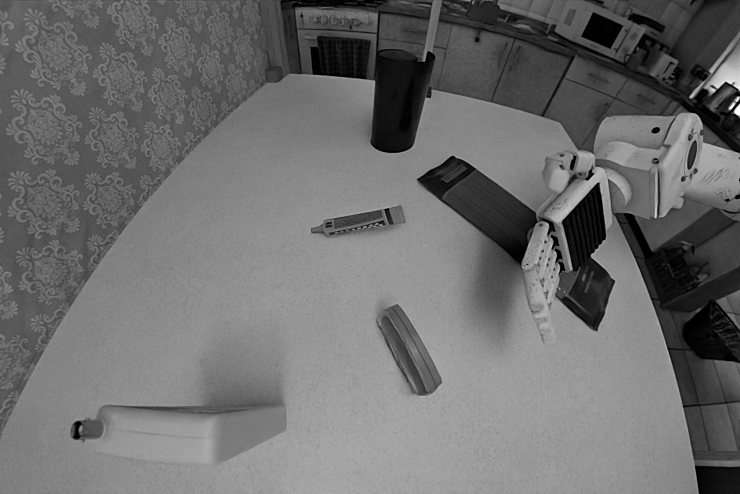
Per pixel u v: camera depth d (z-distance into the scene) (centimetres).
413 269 30.6
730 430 64.4
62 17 14.8
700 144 15.3
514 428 20.2
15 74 12.6
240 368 22.4
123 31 22.4
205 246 30.5
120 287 25.6
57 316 21.1
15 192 15.4
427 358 19.2
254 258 30.0
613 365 23.5
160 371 20.9
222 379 21.5
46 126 17.2
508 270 31.3
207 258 29.5
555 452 18.5
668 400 20.2
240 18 43.8
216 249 30.4
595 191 18.1
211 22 36.8
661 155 15.2
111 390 18.7
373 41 136.4
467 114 56.6
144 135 31.3
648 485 15.0
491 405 21.6
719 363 87.6
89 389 18.1
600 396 21.5
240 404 20.4
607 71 112.6
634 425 19.1
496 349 25.1
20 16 11.0
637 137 18.2
